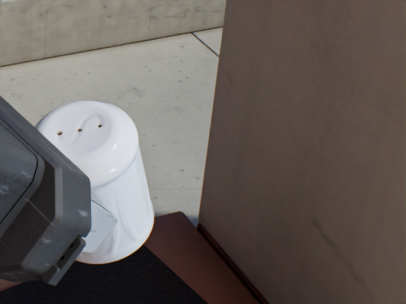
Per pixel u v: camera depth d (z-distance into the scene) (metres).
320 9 0.624
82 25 2.952
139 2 2.990
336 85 0.622
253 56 0.707
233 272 0.781
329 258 0.662
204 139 2.601
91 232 0.456
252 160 0.733
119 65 2.939
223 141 0.768
